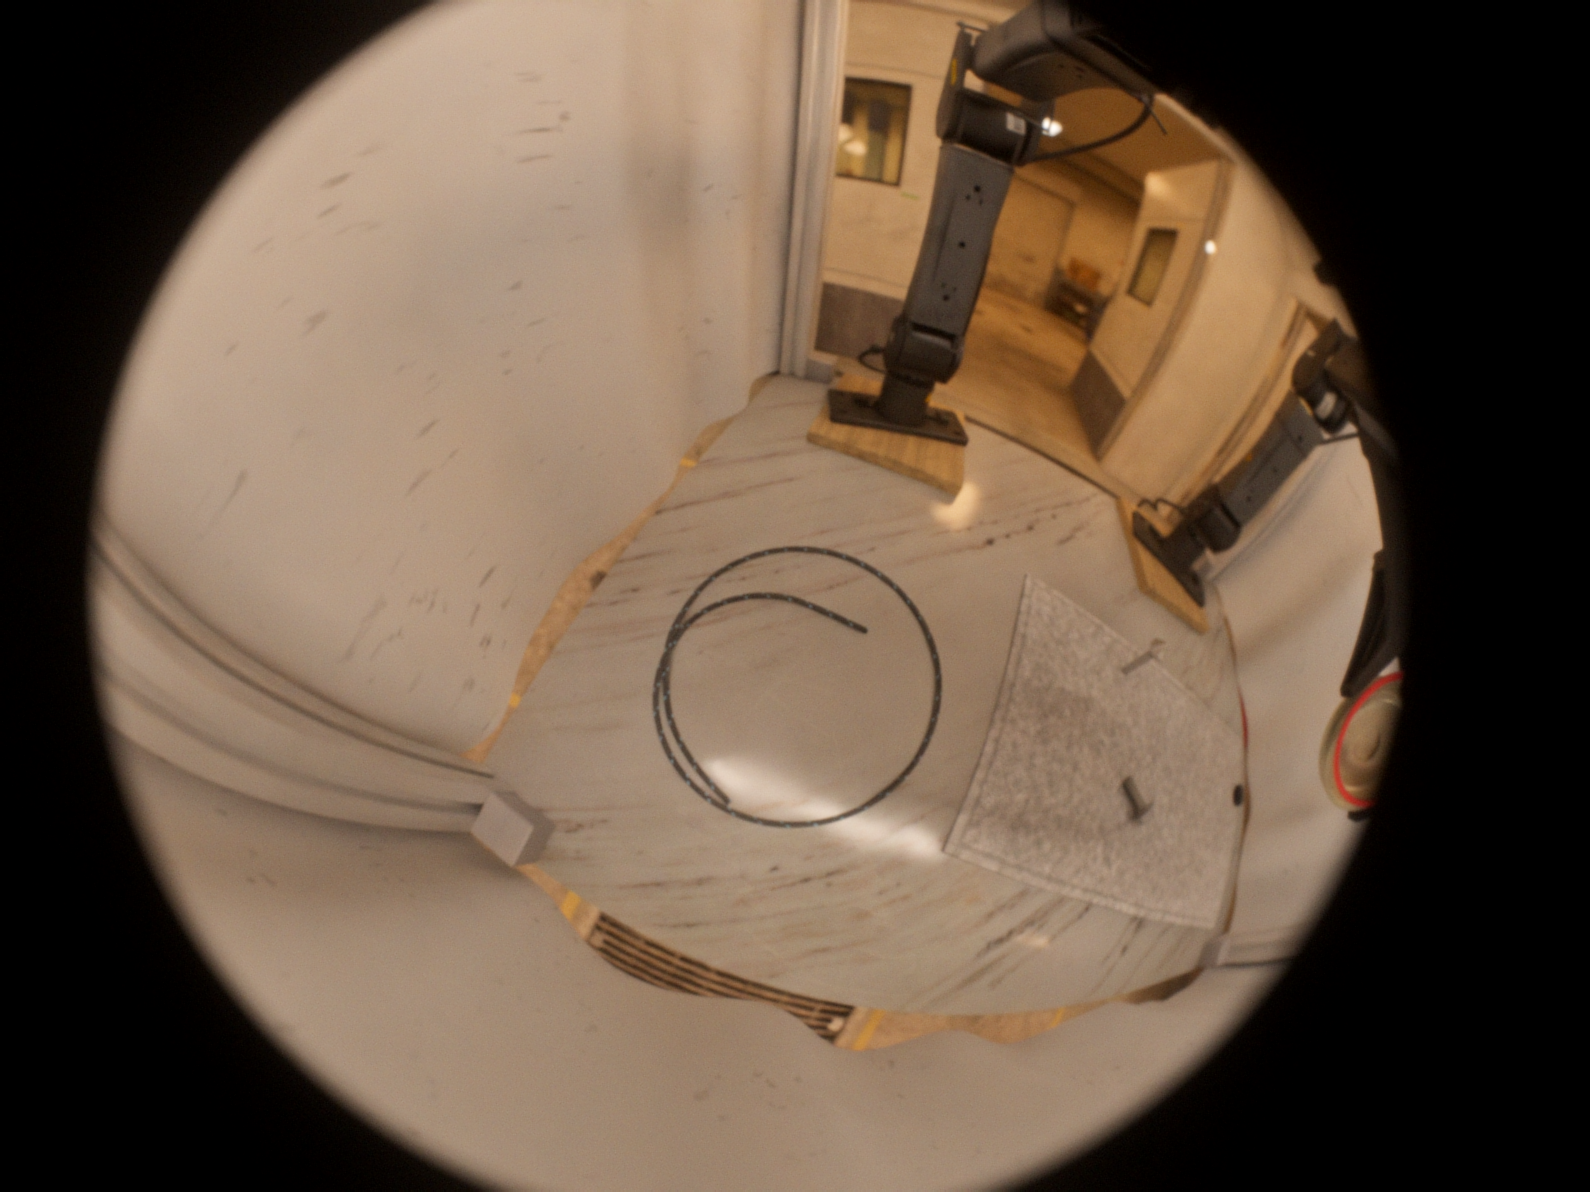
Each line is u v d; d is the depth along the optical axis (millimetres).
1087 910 151
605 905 182
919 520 371
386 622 138
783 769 242
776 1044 99
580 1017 89
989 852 196
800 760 245
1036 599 317
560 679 270
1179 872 133
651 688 271
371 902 61
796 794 232
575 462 261
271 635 73
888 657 289
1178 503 1818
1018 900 173
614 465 298
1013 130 91
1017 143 101
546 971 109
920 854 205
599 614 303
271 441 57
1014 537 367
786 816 224
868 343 2130
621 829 214
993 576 335
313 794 66
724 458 413
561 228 137
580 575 1251
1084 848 182
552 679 270
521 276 141
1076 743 235
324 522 94
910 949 164
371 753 102
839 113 201
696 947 170
